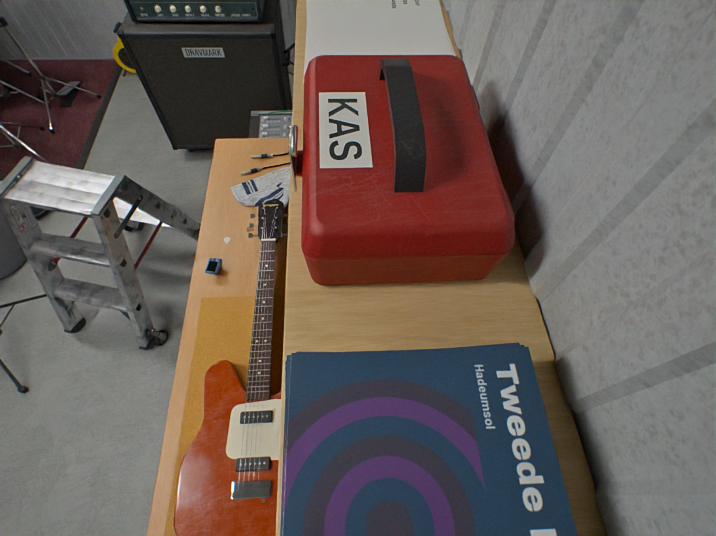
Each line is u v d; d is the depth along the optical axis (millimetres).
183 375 1043
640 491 250
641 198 247
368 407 272
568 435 318
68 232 2326
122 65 2973
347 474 251
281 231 1239
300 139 478
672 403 230
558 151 337
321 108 379
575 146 314
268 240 1193
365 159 347
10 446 1752
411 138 317
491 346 300
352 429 265
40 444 1760
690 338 210
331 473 251
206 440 922
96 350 1979
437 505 244
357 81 402
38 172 1568
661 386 237
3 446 1752
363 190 330
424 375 284
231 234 1271
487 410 274
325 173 338
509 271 393
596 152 289
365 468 253
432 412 272
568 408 328
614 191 263
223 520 844
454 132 368
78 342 1997
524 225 402
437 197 328
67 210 1481
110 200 1503
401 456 257
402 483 250
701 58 199
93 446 1762
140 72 2086
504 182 432
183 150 2685
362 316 364
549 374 342
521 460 258
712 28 192
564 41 324
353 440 261
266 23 1988
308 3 629
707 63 196
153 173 2574
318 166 342
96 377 1913
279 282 1189
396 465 255
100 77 3035
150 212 1757
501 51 442
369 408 272
